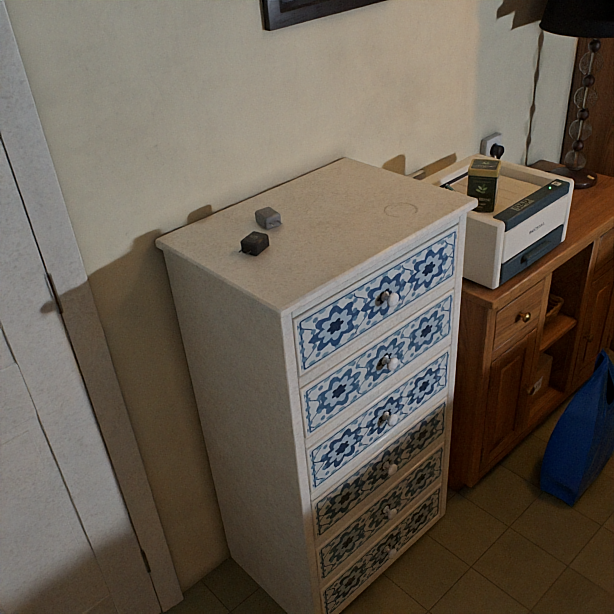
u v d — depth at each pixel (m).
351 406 1.488
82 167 1.264
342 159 1.727
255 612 1.919
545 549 2.023
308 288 1.222
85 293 1.351
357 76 1.667
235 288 1.251
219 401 1.589
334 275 1.254
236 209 1.522
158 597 1.897
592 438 2.008
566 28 1.925
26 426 1.390
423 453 1.824
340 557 1.720
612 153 2.410
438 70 1.873
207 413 1.682
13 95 1.115
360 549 1.784
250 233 1.353
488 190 1.746
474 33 1.920
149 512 1.727
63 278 1.309
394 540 1.908
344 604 1.845
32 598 1.576
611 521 2.089
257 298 1.211
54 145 1.211
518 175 1.937
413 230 1.379
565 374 2.396
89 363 1.428
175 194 1.430
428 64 1.834
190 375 1.655
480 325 1.811
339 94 1.648
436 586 1.947
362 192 1.551
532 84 2.237
